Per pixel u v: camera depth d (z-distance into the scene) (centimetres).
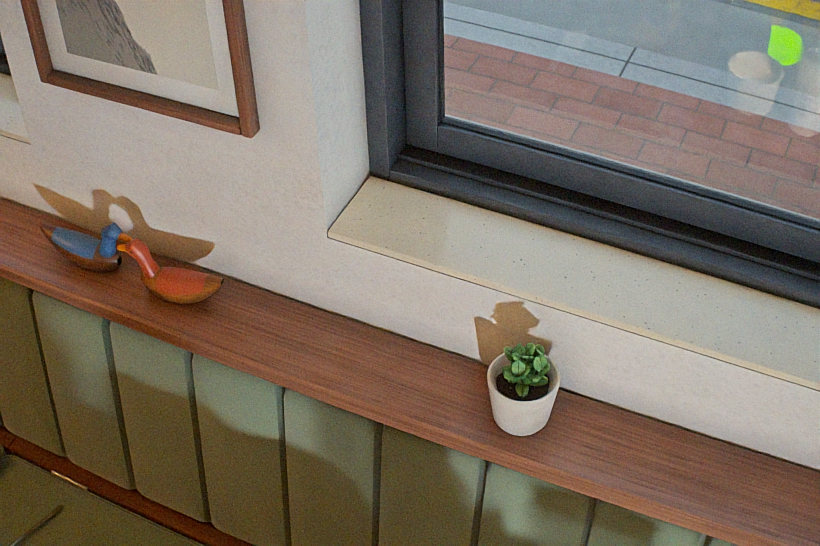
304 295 158.8
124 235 159.3
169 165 153.9
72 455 191.3
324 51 132.8
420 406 145.6
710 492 133.8
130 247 156.1
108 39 141.8
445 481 150.6
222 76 137.0
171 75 140.8
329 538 168.9
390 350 152.6
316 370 150.5
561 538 146.6
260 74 135.1
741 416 135.4
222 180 150.8
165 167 154.6
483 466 148.0
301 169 142.6
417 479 152.7
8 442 202.6
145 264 157.7
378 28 138.4
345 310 156.8
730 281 138.7
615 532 142.0
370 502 160.7
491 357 149.4
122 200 164.1
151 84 143.7
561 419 143.1
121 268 165.7
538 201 147.8
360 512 162.5
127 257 167.3
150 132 151.2
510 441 141.0
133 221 166.1
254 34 131.3
